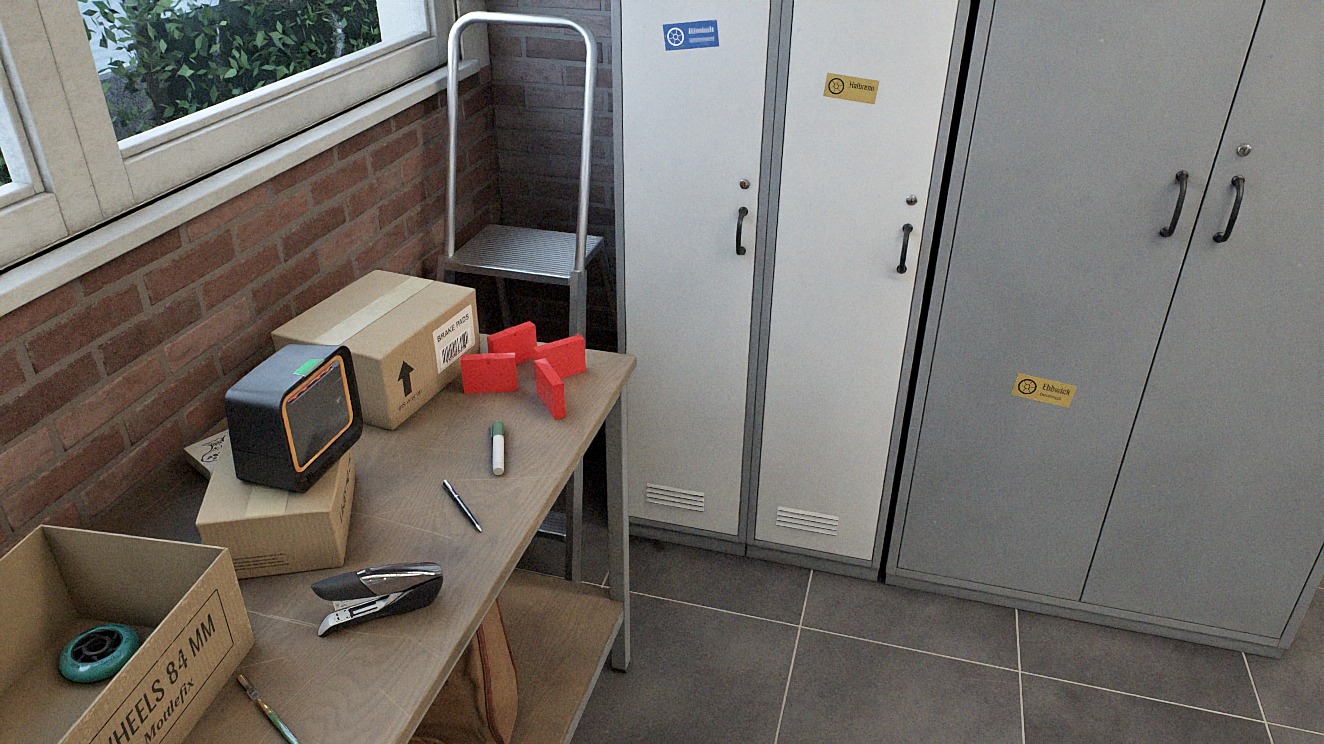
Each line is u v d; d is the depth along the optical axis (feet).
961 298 6.529
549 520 7.614
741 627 7.504
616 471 6.162
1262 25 5.294
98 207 4.612
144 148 4.901
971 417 6.945
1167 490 6.802
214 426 5.178
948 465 7.192
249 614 3.966
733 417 7.514
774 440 7.514
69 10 4.309
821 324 6.913
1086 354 6.479
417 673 3.697
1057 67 5.675
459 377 5.640
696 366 7.379
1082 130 5.805
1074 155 5.886
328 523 4.085
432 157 7.481
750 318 7.051
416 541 4.367
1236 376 6.274
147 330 4.897
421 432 5.137
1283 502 6.608
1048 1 5.521
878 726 6.696
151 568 3.699
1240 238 5.857
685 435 7.727
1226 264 5.953
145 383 4.936
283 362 4.132
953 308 6.579
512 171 8.666
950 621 7.572
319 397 4.164
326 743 3.418
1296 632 7.494
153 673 3.218
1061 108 5.777
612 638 6.560
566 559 7.509
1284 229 5.766
